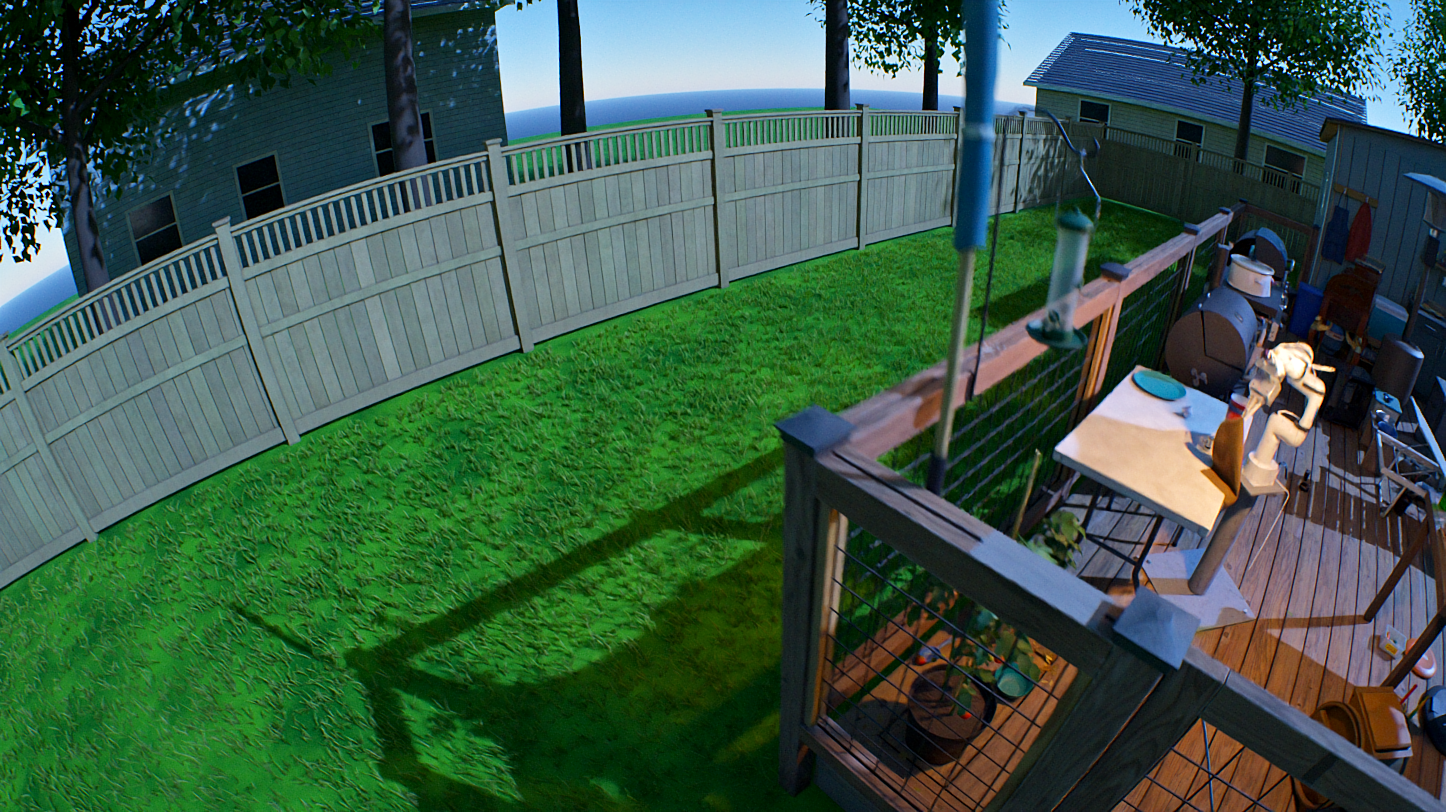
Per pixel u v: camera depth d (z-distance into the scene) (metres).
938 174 8.415
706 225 6.213
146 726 1.828
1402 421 3.167
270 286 3.663
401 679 2.373
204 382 3.513
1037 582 0.849
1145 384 2.217
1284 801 1.236
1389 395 2.852
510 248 4.910
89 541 2.960
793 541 1.315
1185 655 0.689
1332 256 4.204
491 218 4.719
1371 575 1.961
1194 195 10.722
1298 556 2.200
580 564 3.024
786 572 1.391
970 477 3.602
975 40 0.669
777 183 6.579
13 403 2.182
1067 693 0.846
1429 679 1.333
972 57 0.685
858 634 2.613
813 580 1.338
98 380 2.796
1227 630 1.932
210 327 3.415
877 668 1.898
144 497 3.332
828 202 7.213
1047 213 10.335
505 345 5.291
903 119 7.446
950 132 8.201
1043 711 1.797
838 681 1.810
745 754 2.145
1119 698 0.743
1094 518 2.620
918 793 1.454
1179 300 3.272
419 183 4.171
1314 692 1.554
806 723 1.674
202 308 3.315
